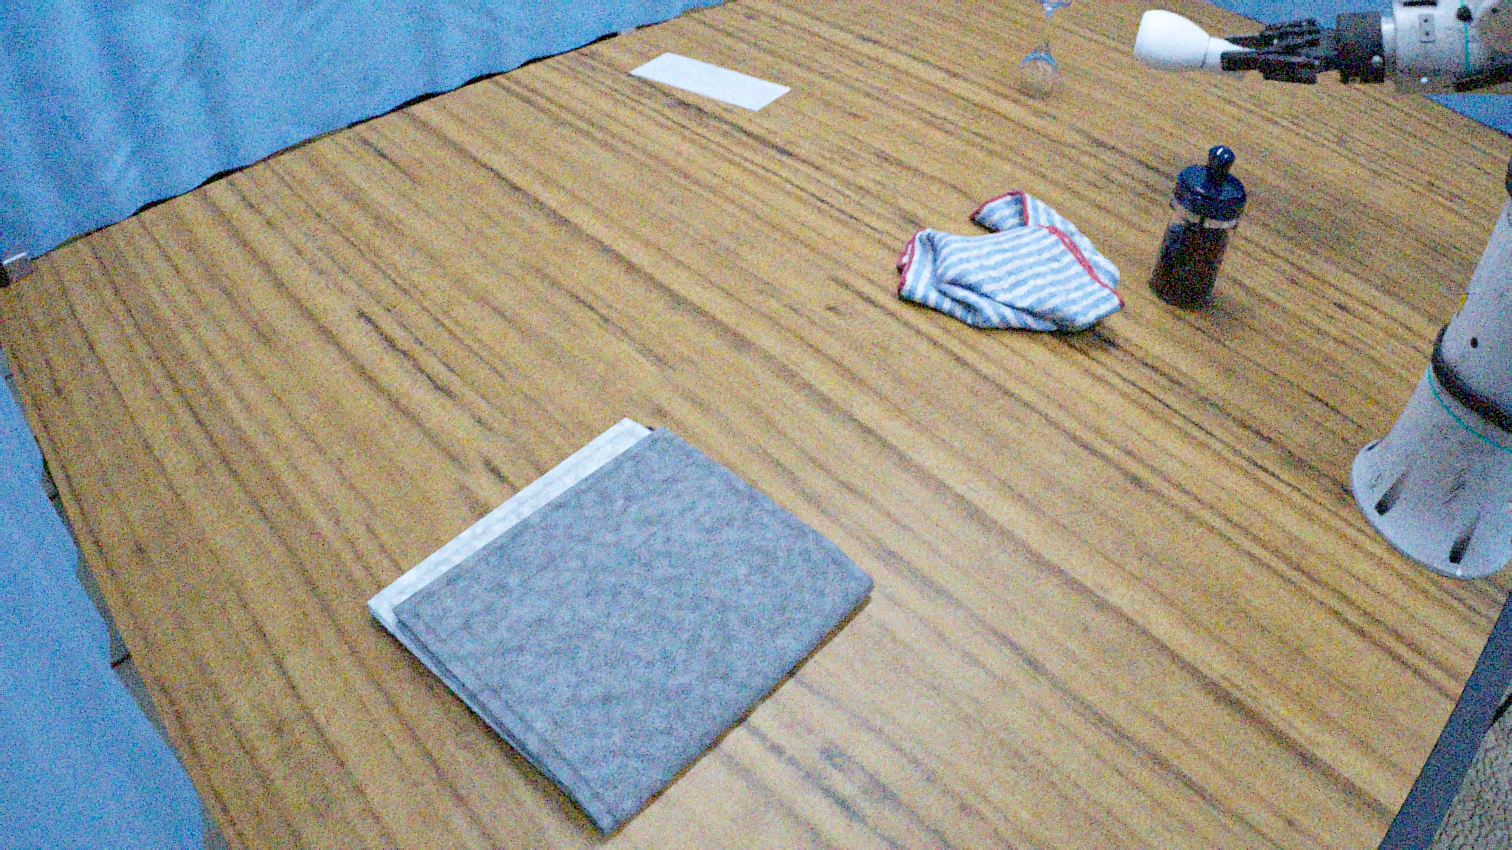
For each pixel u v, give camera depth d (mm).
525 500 749
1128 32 1509
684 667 637
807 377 878
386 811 580
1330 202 1145
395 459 797
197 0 1002
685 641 651
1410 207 1152
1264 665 663
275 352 892
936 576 723
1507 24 768
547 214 1061
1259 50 972
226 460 791
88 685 448
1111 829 578
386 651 665
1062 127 1243
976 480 793
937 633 687
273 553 723
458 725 627
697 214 1064
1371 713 630
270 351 893
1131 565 731
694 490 748
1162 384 882
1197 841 569
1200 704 642
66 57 927
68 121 965
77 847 249
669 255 1008
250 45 1078
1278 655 669
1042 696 650
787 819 587
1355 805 580
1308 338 940
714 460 804
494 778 601
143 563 710
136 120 1025
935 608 702
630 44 1393
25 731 247
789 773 609
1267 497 782
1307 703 639
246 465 788
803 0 1535
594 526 721
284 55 1115
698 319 933
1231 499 780
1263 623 690
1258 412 857
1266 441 830
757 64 1348
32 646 393
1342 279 1020
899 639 683
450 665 632
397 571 716
